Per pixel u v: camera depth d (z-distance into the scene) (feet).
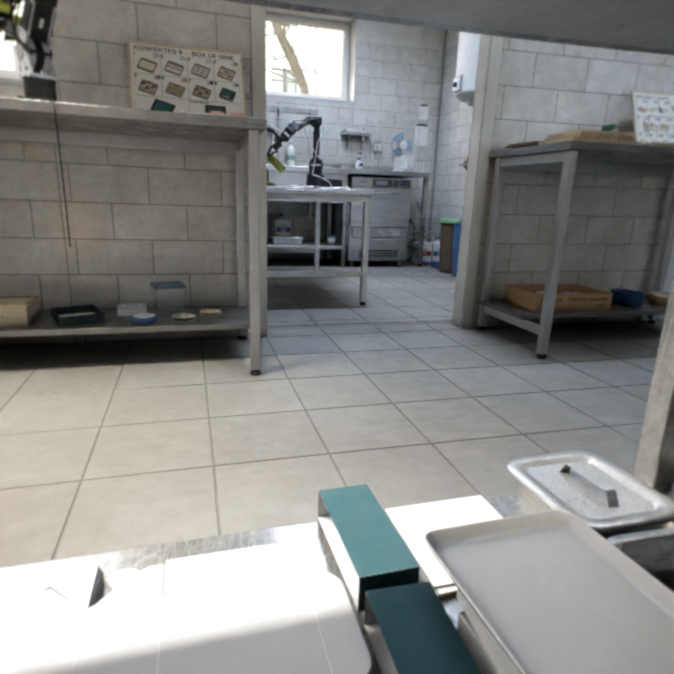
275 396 5.865
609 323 10.041
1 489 3.949
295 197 9.977
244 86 7.237
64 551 3.296
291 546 2.184
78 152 7.013
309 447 4.715
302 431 5.026
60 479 4.088
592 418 5.591
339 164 17.205
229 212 7.721
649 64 8.945
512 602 1.605
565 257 9.496
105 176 7.169
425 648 1.558
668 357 2.576
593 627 1.527
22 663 1.545
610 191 9.386
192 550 2.142
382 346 7.966
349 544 1.997
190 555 2.113
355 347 7.862
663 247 9.829
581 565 1.782
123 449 4.574
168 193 7.433
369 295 12.009
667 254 9.808
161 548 2.149
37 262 7.222
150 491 3.958
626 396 6.268
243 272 7.782
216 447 4.660
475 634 1.648
